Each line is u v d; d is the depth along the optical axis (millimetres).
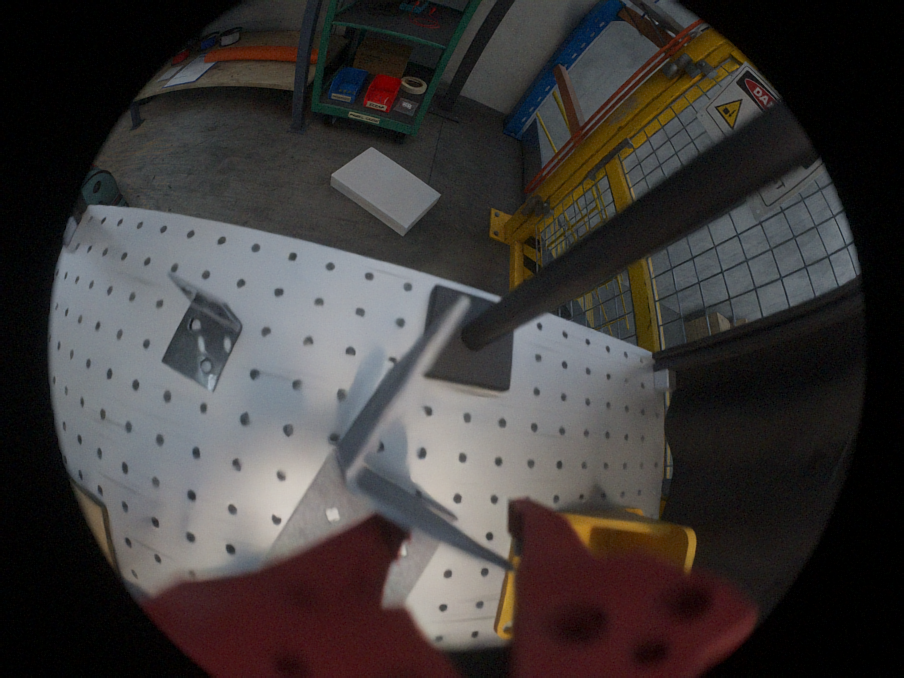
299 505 144
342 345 178
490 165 1314
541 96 1201
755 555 141
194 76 603
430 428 186
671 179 66
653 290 526
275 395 156
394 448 175
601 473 229
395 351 190
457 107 1346
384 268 200
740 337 201
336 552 52
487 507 187
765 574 125
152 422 121
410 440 180
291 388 161
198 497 123
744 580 145
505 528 188
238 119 884
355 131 1081
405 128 984
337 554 51
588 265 100
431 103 1284
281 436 152
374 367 182
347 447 84
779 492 147
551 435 219
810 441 135
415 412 185
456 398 198
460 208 1172
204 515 122
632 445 250
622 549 192
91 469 88
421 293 206
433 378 190
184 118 775
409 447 179
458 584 166
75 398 91
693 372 273
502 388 199
